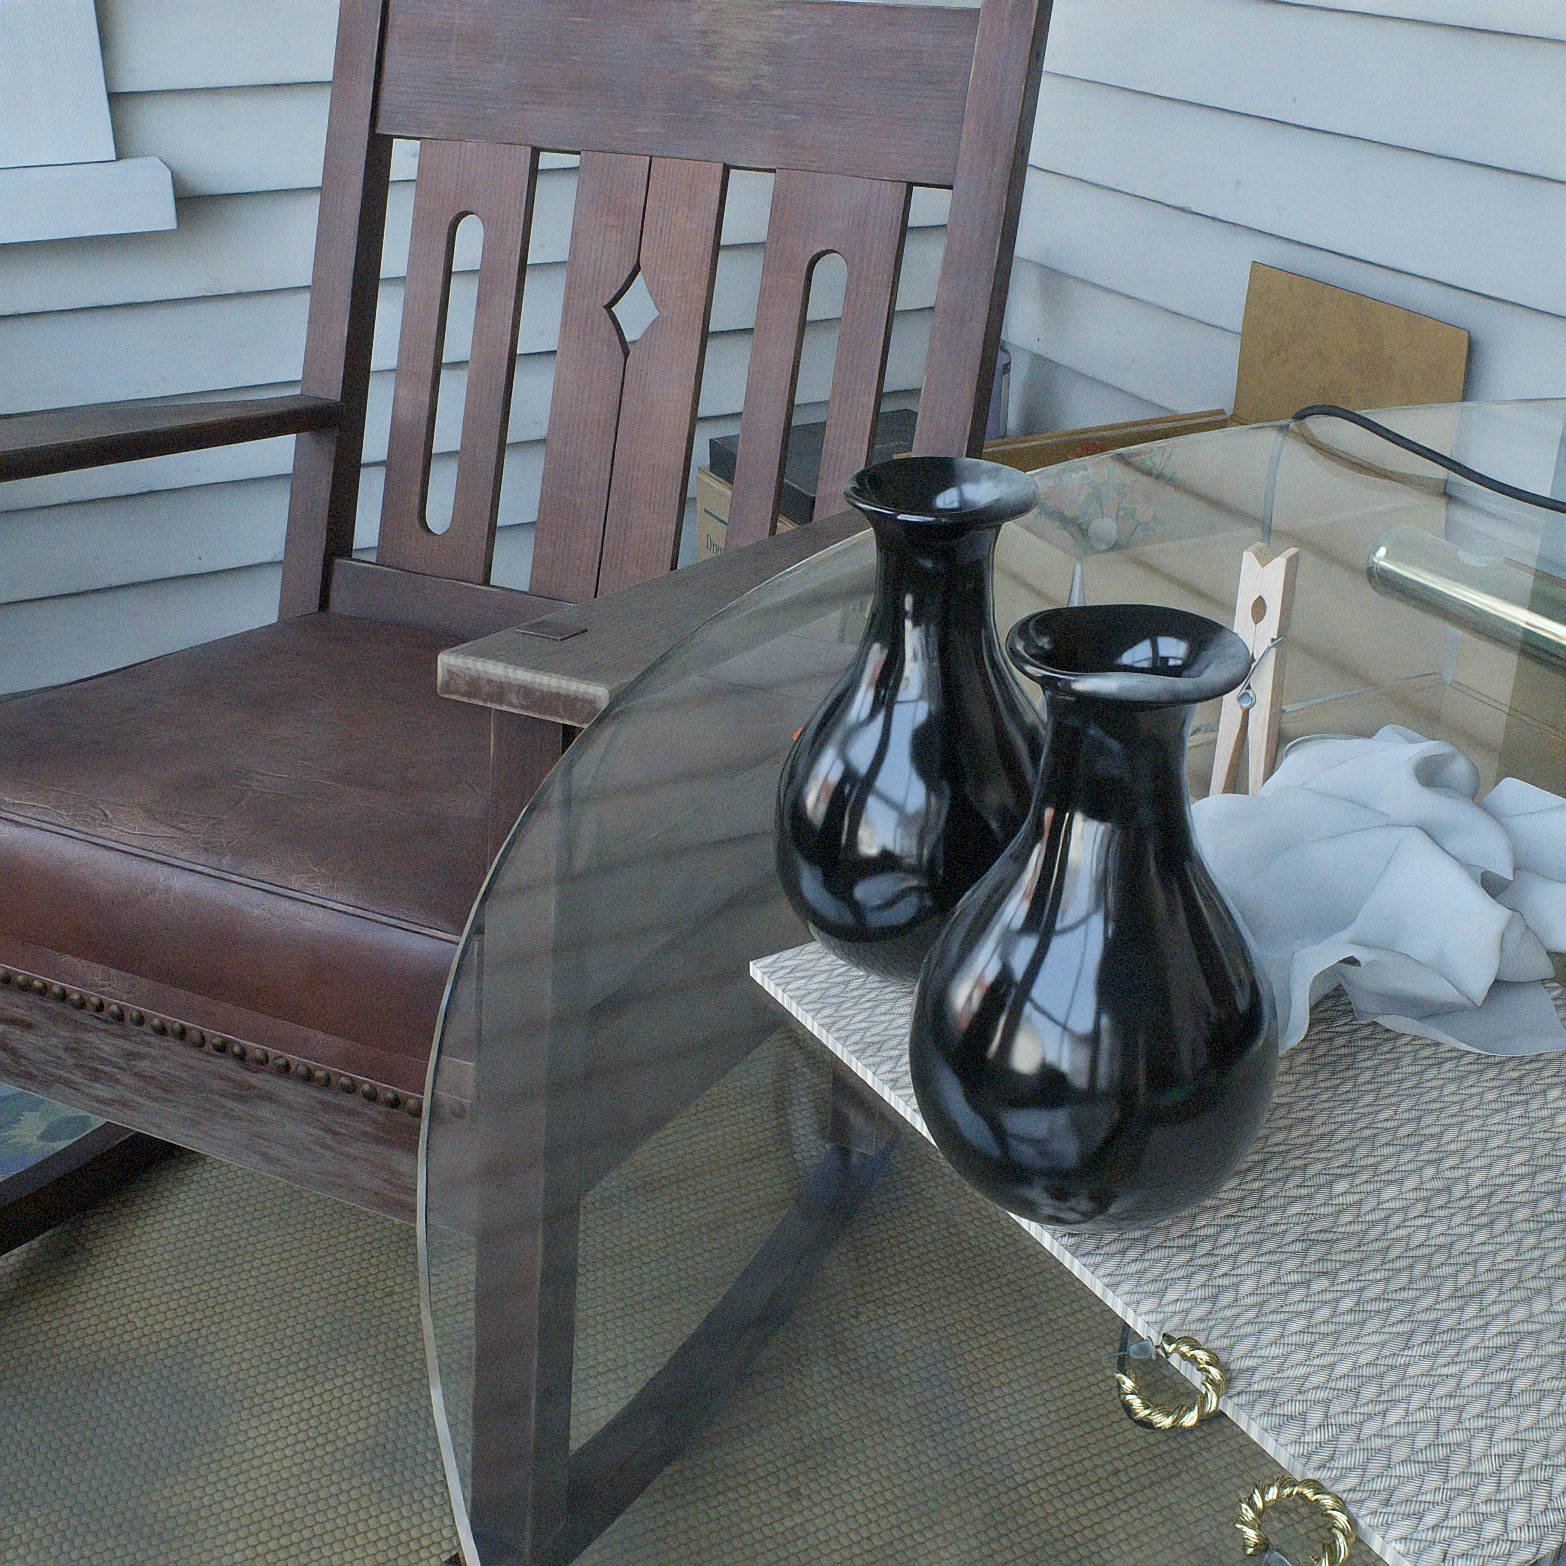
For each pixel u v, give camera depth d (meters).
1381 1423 0.374
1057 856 0.388
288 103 1.980
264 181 1.989
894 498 0.480
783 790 0.496
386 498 1.631
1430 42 1.770
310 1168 1.122
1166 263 2.157
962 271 1.395
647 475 1.530
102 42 1.875
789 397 1.476
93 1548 1.267
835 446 1.464
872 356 1.445
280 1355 1.424
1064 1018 0.384
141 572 2.096
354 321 1.616
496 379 1.576
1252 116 1.999
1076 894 0.386
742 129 1.471
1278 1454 0.369
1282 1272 0.411
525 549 2.300
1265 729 0.569
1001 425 2.330
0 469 1.308
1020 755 0.476
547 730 0.962
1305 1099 0.466
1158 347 2.203
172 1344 1.434
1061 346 2.360
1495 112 1.712
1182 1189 0.397
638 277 2.226
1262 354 2.018
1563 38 1.626
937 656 0.468
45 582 2.055
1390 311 1.844
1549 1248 0.419
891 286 1.434
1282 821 0.515
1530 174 1.686
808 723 0.497
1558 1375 0.385
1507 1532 0.350
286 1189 1.592
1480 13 1.699
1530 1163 0.445
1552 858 0.527
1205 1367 0.381
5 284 1.922
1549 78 1.660
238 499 2.121
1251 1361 0.388
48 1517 1.290
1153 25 2.102
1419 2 1.758
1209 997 0.388
